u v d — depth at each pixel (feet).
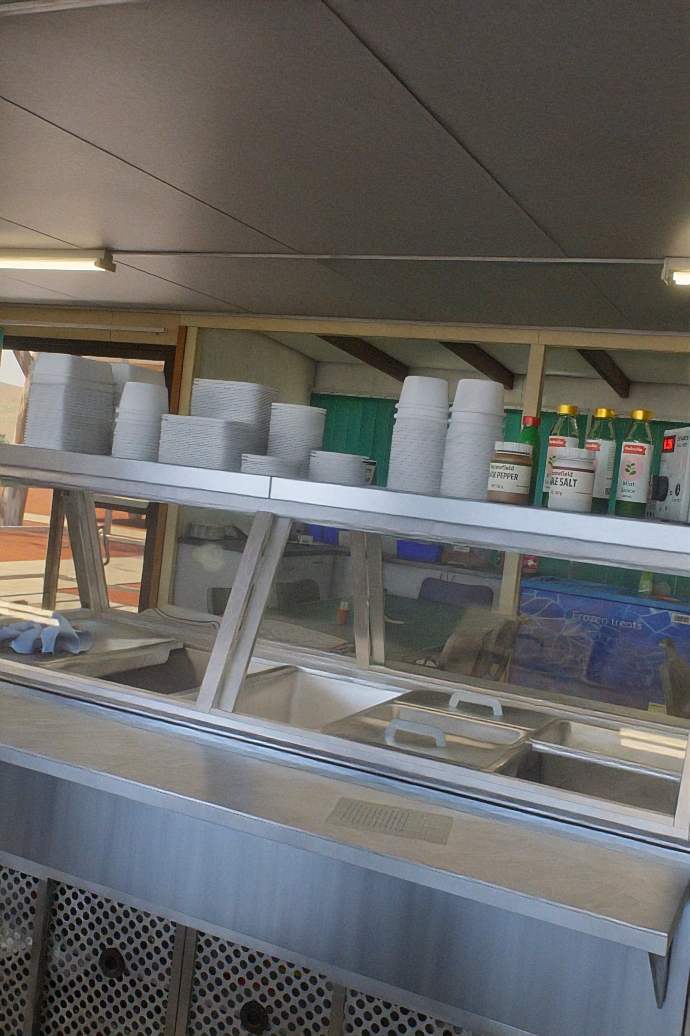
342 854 4.633
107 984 6.450
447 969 5.377
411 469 6.917
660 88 7.555
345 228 13.004
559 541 5.726
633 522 5.495
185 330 22.067
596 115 8.228
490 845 4.795
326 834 4.695
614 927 4.114
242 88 8.528
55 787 6.510
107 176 11.817
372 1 6.697
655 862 4.819
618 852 4.899
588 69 7.368
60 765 5.330
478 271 14.654
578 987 5.084
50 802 6.526
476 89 7.976
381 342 23.329
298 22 7.139
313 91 8.411
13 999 6.969
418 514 6.023
